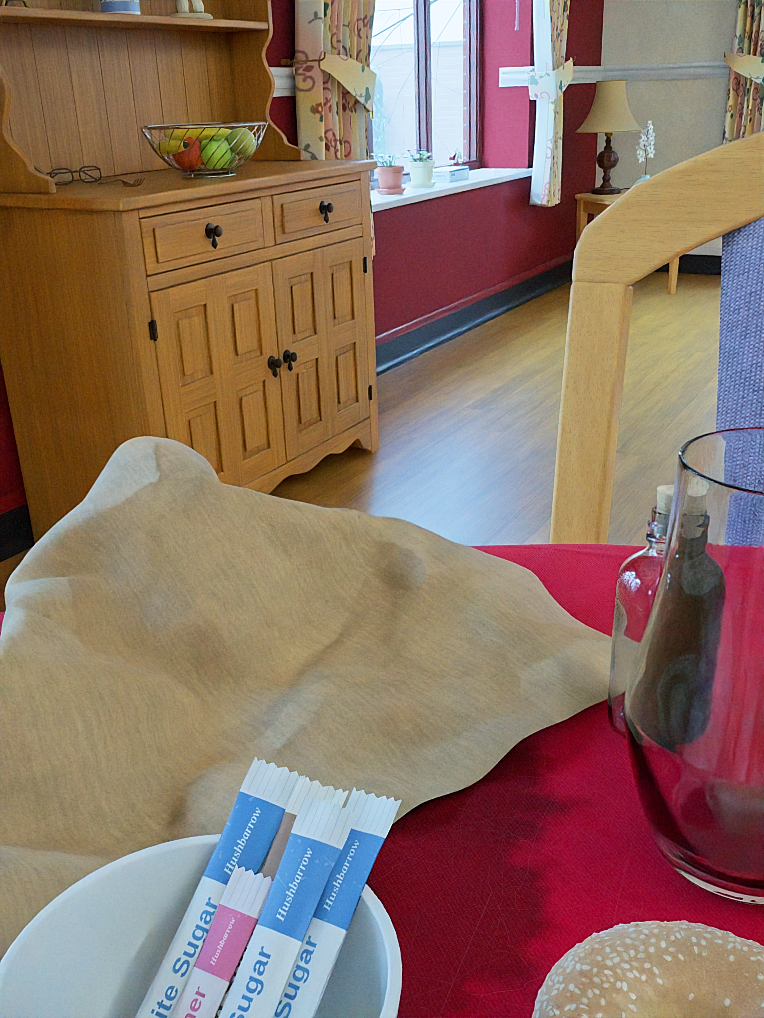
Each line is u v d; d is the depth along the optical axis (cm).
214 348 228.0
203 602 45.0
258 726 41.9
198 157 226.3
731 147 68.8
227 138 235.0
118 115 247.1
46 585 44.8
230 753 40.1
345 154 324.5
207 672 44.7
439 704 41.9
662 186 70.7
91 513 46.7
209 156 230.1
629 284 72.7
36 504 241.7
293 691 43.3
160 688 41.1
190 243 214.2
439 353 410.7
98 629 44.3
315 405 268.9
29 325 220.9
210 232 218.4
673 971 27.0
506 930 31.7
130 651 44.6
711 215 69.7
